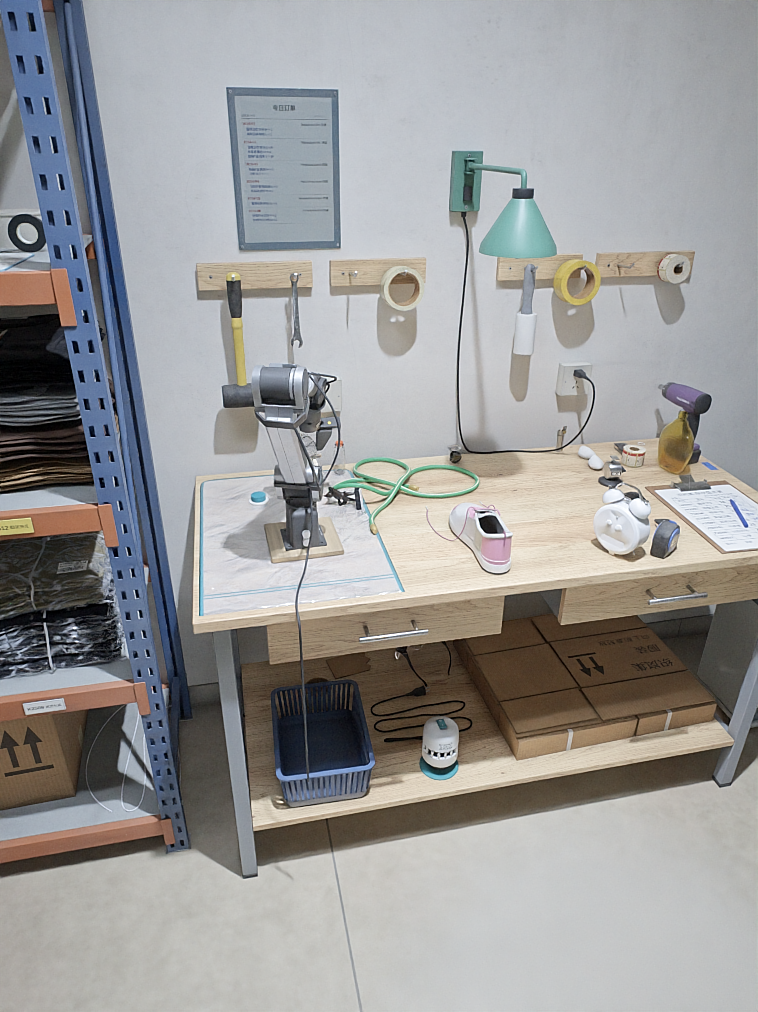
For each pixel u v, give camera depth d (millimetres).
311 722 1917
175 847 1765
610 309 1913
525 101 1629
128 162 1516
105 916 1625
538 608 2353
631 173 1757
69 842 1680
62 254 1107
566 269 1761
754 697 1809
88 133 1459
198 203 1581
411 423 1942
